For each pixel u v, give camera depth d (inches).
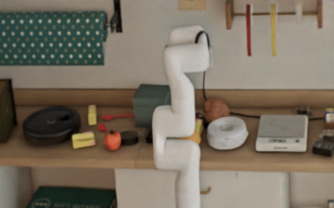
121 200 152.26
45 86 168.10
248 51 152.28
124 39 161.77
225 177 146.96
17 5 163.57
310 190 163.68
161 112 128.18
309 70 157.00
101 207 161.92
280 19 154.87
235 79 160.25
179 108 126.90
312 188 163.47
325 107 157.83
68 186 173.35
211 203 149.11
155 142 128.76
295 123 150.27
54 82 167.45
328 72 156.45
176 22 158.74
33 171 173.73
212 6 156.44
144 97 155.87
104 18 156.39
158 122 127.95
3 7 164.24
